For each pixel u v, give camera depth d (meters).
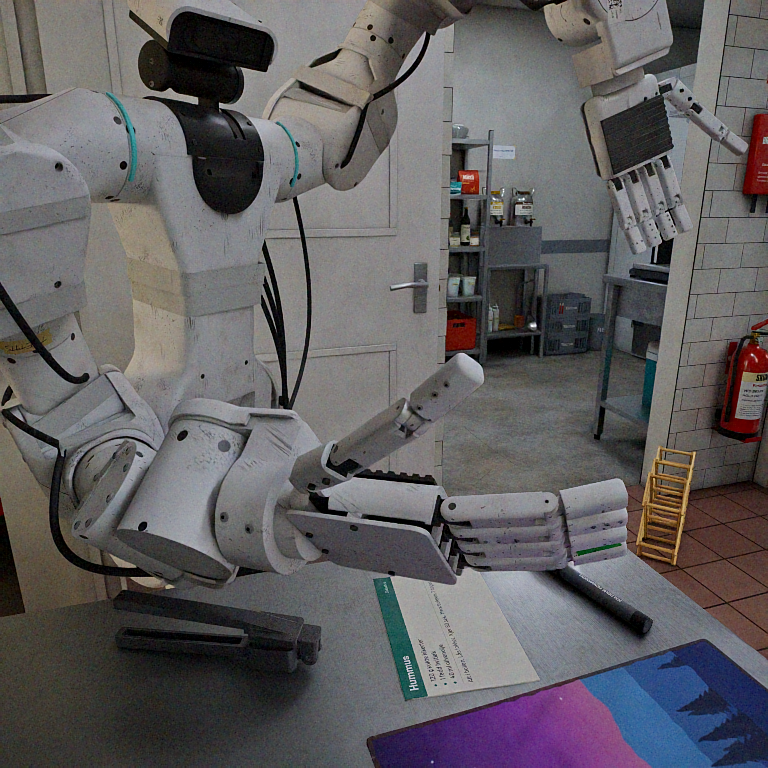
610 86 0.591
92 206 1.435
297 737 0.398
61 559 1.755
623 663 0.460
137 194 0.582
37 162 0.460
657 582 0.561
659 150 0.623
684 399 2.501
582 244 5.219
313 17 1.481
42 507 1.697
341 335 1.739
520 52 4.586
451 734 0.399
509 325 5.109
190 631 0.478
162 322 0.680
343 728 0.405
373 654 0.472
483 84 4.571
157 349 0.697
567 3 0.566
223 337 0.710
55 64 1.332
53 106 0.512
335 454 0.266
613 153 0.616
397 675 0.451
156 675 0.450
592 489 0.271
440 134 1.672
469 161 4.709
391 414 0.241
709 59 2.164
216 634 0.474
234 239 0.684
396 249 1.722
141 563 0.421
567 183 5.017
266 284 0.742
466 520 0.284
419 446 1.933
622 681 0.443
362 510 0.301
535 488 2.699
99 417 0.635
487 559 0.328
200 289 0.658
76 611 0.521
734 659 0.464
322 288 1.681
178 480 0.354
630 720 0.409
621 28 0.539
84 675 0.450
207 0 0.596
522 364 4.796
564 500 0.272
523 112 4.728
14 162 0.446
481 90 4.579
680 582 2.020
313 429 1.792
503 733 0.399
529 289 5.192
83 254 0.532
